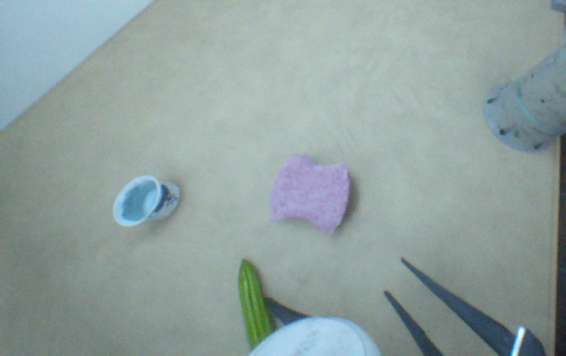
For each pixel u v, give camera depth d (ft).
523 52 2.361
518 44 2.408
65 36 2.108
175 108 2.060
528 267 1.553
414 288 1.500
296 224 1.659
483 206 1.719
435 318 1.434
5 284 1.497
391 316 1.437
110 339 1.383
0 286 1.492
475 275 1.532
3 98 1.905
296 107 2.071
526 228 1.656
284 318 1.235
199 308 1.449
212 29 2.475
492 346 0.874
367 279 1.519
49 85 2.128
